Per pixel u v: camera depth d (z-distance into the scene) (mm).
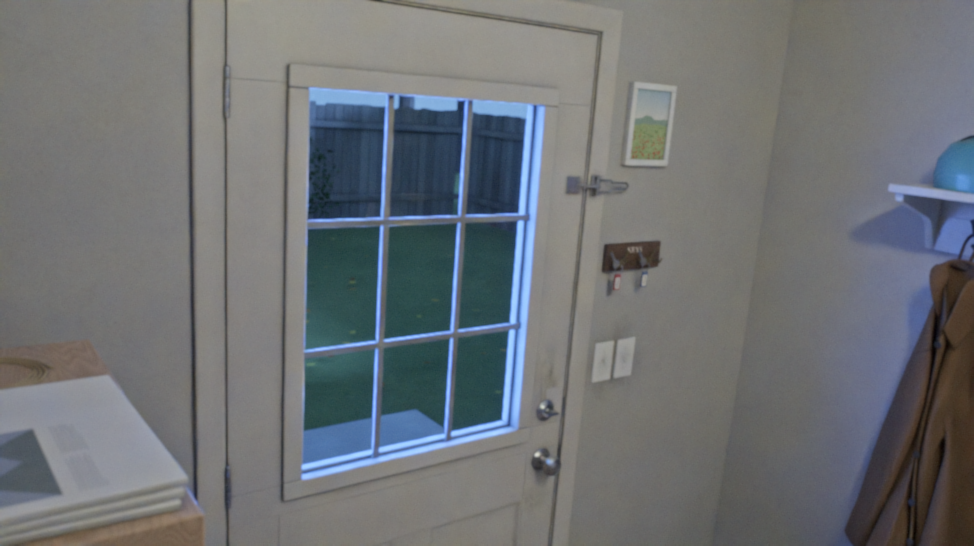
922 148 2056
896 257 2134
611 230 2086
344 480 1749
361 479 1776
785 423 2454
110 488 630
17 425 729
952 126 1992
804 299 2370
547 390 2078
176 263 1439
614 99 1988
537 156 1884
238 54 1422
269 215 1524
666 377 2363
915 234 2088
